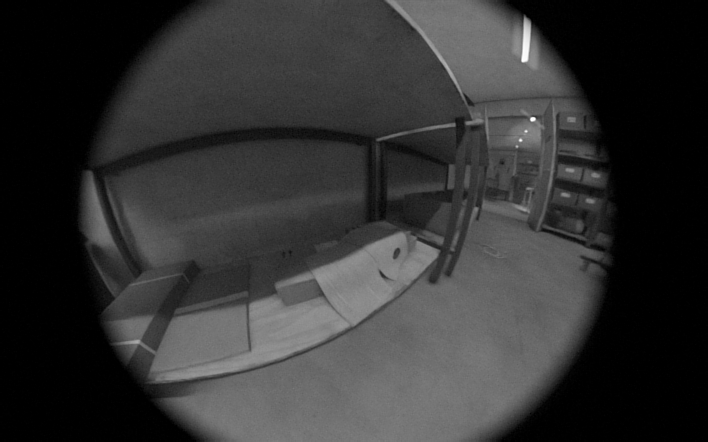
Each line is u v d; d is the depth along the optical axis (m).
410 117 0.445
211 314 0.226
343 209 0.923
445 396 0.127
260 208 0.621
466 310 0.395
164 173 0.264
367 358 0.304
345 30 0.092
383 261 0.463
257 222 0.628
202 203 0.429
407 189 1.293
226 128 0.349
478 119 0.327
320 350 0.333
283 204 0.690
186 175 0.345
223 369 0.113
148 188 0.218
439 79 0.182
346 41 0.116
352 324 0.290
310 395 0.178
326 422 0.108
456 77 1.002
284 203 0.691
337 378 0.238
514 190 3.004
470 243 0.945
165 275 0.238
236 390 0.129
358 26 0.084
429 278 0.656
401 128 0.594
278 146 0.583
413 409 0.121
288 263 0.413
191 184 0.372
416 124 0.510
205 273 0.401
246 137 0.439
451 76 0.161
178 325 0.140
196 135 0.289
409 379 0.211
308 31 0.087
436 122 0.442
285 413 0.114
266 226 0.663
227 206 0.514
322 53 0.142
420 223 0.894
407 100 0.317
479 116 0.334
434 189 1.709
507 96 0.813
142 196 0.200
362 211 1.025
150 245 0.252
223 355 0.137
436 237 0.745
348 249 0.486
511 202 3.273
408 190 1.308
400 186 1.213
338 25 0.081
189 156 0.330
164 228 0.307
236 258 0.592
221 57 0.077
